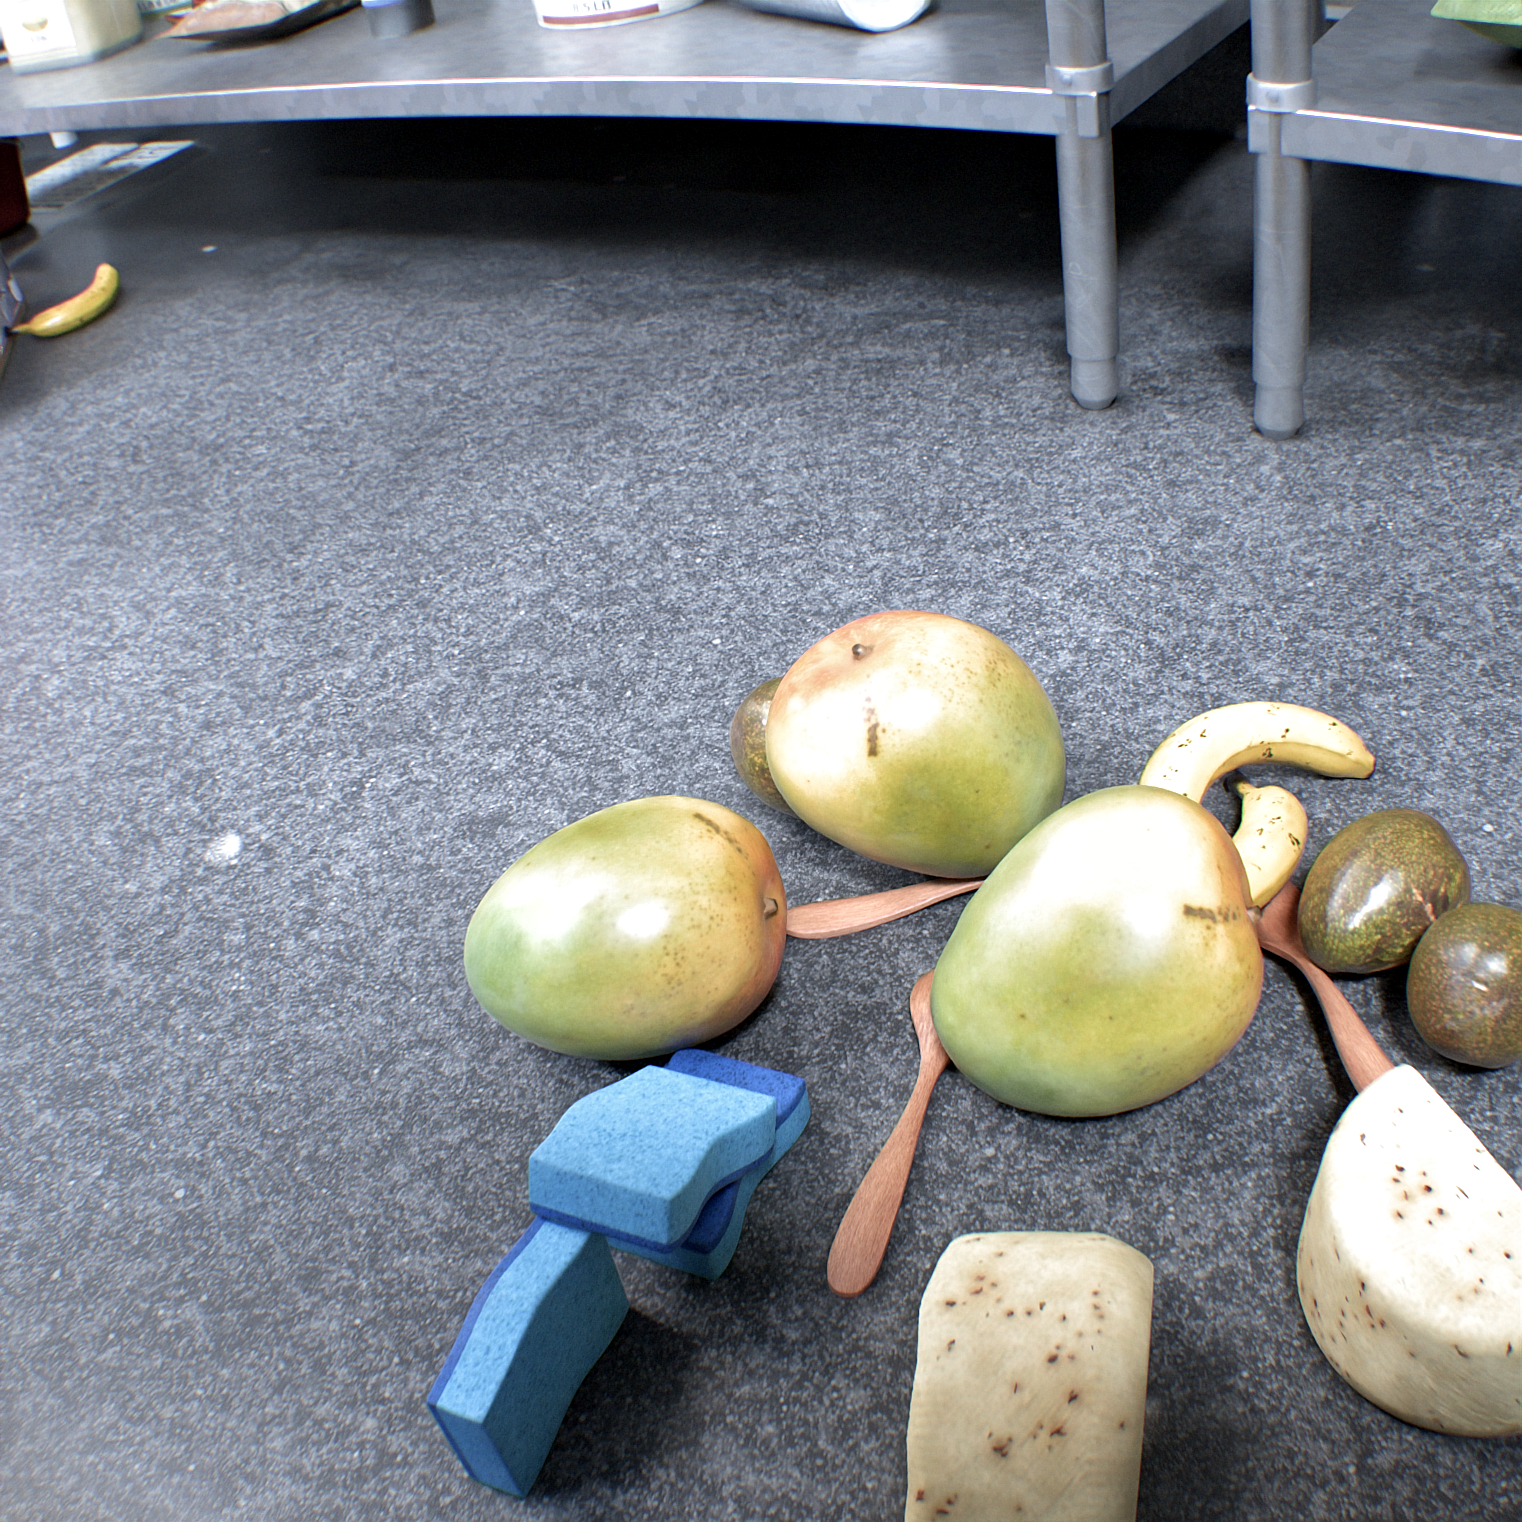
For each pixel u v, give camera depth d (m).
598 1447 0.616
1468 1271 0.528
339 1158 0.753
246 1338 0.675
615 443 1.305
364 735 1.028
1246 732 0.832
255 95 1.493
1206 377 1.264
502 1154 0.744
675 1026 0.717
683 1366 0.642
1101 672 0.973
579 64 1.330
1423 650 0.946
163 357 1.646
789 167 1.824
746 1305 0.661
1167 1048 0.651
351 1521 0.599
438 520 1.245
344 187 2.049
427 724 1.028
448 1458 0.619
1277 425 1.155
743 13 1.407
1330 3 1.594
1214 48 1.691
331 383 1.503
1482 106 0.980
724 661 1.036
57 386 1.639
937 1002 0.706
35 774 1.050
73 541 1.325
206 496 1.349
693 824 0.737
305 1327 0.677
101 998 0.864
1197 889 0.649
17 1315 0.695
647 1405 0.629
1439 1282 0.527
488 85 1.342
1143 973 0.643
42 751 1.071
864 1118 0.733
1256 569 1.038
